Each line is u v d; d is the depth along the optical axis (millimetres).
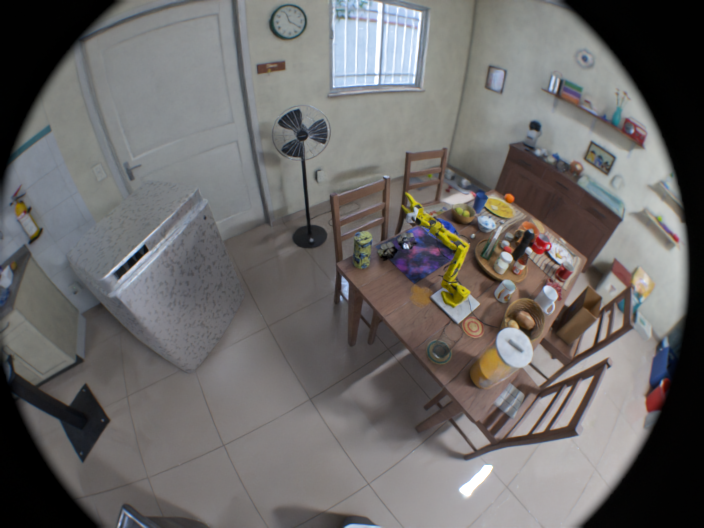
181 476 1072
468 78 2513
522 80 1968
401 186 3087
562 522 733
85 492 781
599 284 1909
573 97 1490
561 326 1174
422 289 1075
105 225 1061
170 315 1200
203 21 1087
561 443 1121
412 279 1110
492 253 1185
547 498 894
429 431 1316
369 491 1101
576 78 1433
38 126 734
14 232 915
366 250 1073
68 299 1539
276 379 1542
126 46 894
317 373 1577
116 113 1154
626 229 1637
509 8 1506
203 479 1085
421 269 1149
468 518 934
